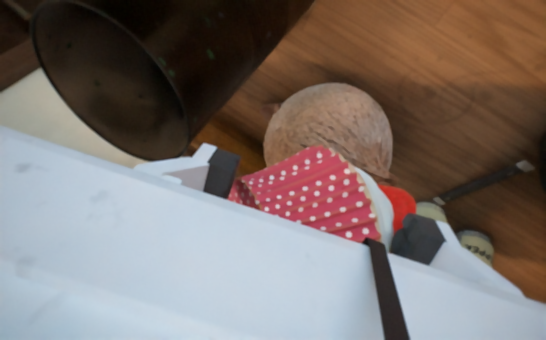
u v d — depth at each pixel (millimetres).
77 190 75
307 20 339
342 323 65
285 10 258
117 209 73
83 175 80
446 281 86
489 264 397
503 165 354
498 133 334
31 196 69
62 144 418
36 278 57
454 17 284
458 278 90
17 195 68
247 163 460
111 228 68
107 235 67
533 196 363
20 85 440
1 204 65
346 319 66
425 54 313
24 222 63
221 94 213
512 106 312
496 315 80
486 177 361
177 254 68
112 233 67
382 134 311
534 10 259
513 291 106
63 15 205
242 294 64
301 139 304
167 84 280
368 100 321
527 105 306
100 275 59
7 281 56
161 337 55
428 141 372
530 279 443
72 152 87
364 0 305
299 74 384
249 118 463
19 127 413
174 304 58
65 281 56
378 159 307
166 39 173
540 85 291
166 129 254
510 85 301
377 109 321
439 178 398
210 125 472
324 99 312
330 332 63
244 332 58
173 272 64
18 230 62
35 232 62
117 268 61
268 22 241
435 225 132
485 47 289
